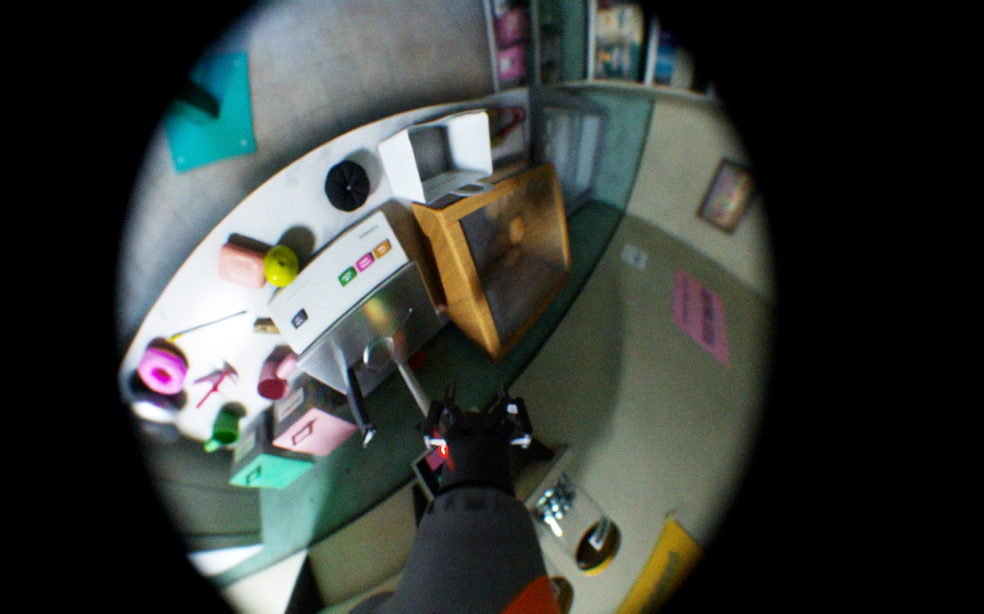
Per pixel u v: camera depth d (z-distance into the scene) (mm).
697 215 471
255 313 250
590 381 442
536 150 481
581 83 521
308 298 274
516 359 552
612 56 326
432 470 313
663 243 674
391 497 381
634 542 164
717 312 343
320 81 463
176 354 139
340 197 241
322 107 544
